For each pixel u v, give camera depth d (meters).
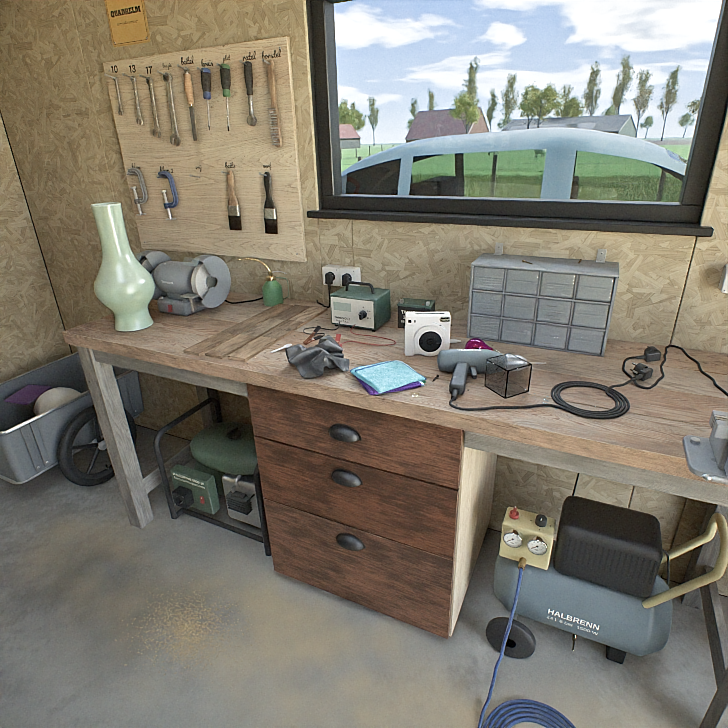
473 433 1.152
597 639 1.367
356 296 1.569
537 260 1.435
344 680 1.434
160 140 1.911
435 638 1.550
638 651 1.318
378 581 1.504
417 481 1.278
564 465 1.082
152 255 1.815
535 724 1.309
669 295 1.378
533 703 1.353
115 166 2.097
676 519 1.627
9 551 1.926
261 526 1.808
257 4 1.560
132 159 2.011
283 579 1.777
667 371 1.273
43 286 2.596
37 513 2.129
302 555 1.620
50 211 2.401
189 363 1.442
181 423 2.611
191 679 1.445
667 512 1.632
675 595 1.247
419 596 1.450
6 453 1.956
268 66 1.584
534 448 1.097
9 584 1.777
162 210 2.049
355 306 1.571
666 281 1.368
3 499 2.219
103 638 1.573
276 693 1.403
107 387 1.773
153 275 1.795
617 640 1.330
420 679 1.431
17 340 2.517
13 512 2.137
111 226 1.526
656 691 1.377
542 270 1.343
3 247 2.387
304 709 1.361
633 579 1.278
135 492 1.967
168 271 1.753
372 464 1.323
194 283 1.687
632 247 1.372
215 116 1.762
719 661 1.281
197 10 1.656
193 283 1.689
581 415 1.074
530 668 1.451
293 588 1.740
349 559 1.523
